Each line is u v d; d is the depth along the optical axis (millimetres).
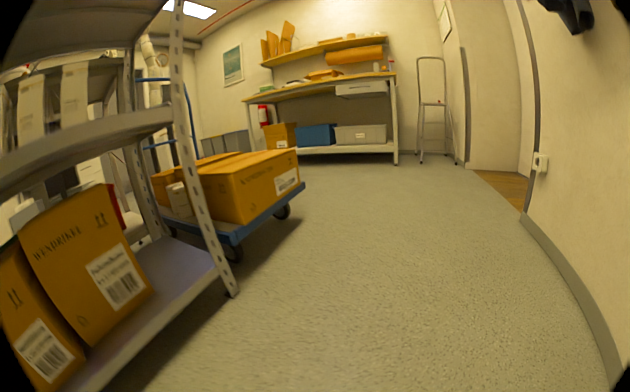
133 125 250
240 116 3051
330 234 842
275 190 730
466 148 1508
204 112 3309
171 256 504
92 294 182
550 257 390
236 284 538
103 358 123
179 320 412
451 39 1332
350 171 1805
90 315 159
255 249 777
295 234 868
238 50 2579
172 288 372
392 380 266
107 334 181
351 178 1592
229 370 298
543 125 443
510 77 1073
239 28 2432
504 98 1182
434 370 260
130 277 291
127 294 272
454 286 465
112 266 250
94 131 172
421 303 443
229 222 599
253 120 2992
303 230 895
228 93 2968
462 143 1608
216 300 509
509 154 1338
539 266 391
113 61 329
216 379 268
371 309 459
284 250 759
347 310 467
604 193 148
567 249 303
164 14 1455
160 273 421
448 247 638
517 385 132
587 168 222
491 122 1323
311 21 2100
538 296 299
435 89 1961
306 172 1936
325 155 2783
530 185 582
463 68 1251
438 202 1003
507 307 327
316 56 2296
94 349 126
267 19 2249
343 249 731
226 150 2970
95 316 171
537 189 527
